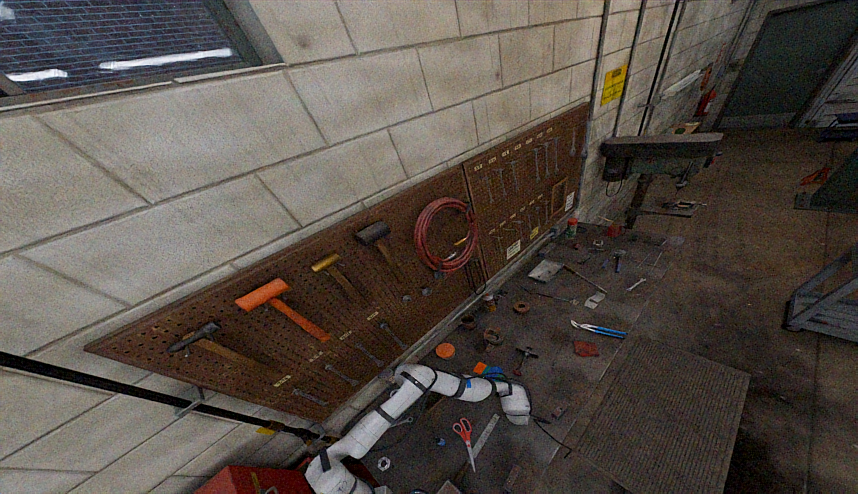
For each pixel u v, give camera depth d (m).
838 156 3.620
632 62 1.731
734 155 4.269
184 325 0.616
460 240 1.130
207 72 0.567
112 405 0.605
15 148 0.395
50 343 0.502
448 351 1.385
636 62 1.829
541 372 1.248
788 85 4.444
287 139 0.625
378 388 1.316
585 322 1.420
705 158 1.673
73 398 0.555
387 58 0.703
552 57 1.177
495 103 1.050
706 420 1.581
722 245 2.717
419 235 0.926
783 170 3.618
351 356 1.049
